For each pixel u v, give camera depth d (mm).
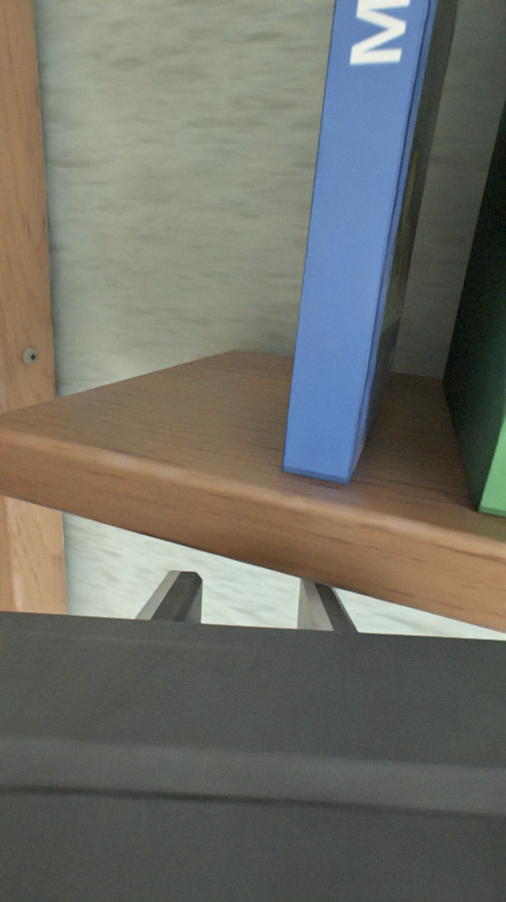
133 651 53
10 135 276
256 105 262
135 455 111
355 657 54
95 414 139
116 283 320
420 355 270
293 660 53
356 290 93
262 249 282
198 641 56
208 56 263
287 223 273
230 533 103
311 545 98
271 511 99
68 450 113
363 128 85
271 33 250
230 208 282
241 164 273
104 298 326
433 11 87
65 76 292
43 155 301
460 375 170
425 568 91
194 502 104
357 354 96
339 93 84
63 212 318
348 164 87
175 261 302
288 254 278
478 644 59
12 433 118
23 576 352
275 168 267
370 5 80
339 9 81
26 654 51
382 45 81
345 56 83
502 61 223
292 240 275
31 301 312
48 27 287
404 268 177
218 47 260
